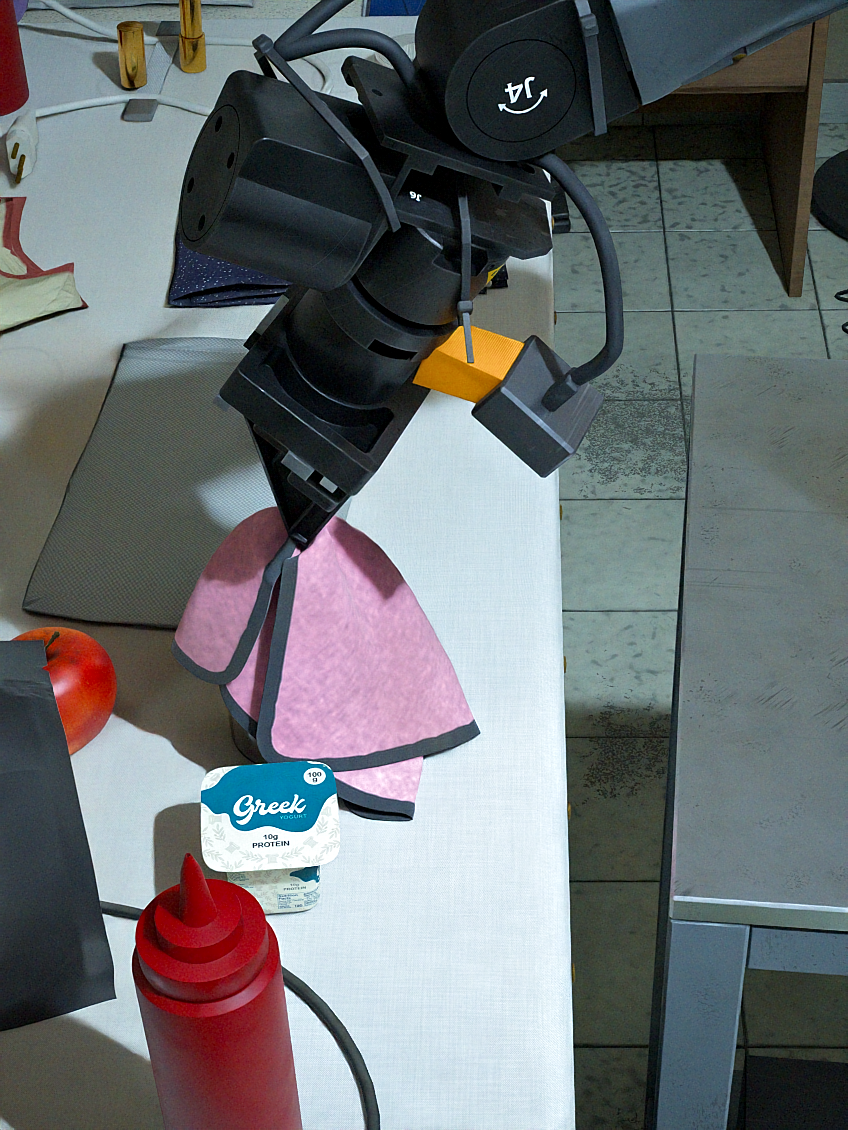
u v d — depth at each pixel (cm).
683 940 95.9
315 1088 90.3
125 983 94.9
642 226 294.6
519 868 99.2
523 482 120.8
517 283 136.2
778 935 95.2
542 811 102.0
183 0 155.5
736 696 103.4
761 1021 192.7
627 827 211.0
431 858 99.8
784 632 106.7
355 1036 92.2
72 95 157.3
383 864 99.6
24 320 132.5
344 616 97.3
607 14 76.2
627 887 205.2
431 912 97.3
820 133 312.2
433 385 86.4
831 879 94.5
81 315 135.2
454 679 105.1
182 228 80.5
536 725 106.3
